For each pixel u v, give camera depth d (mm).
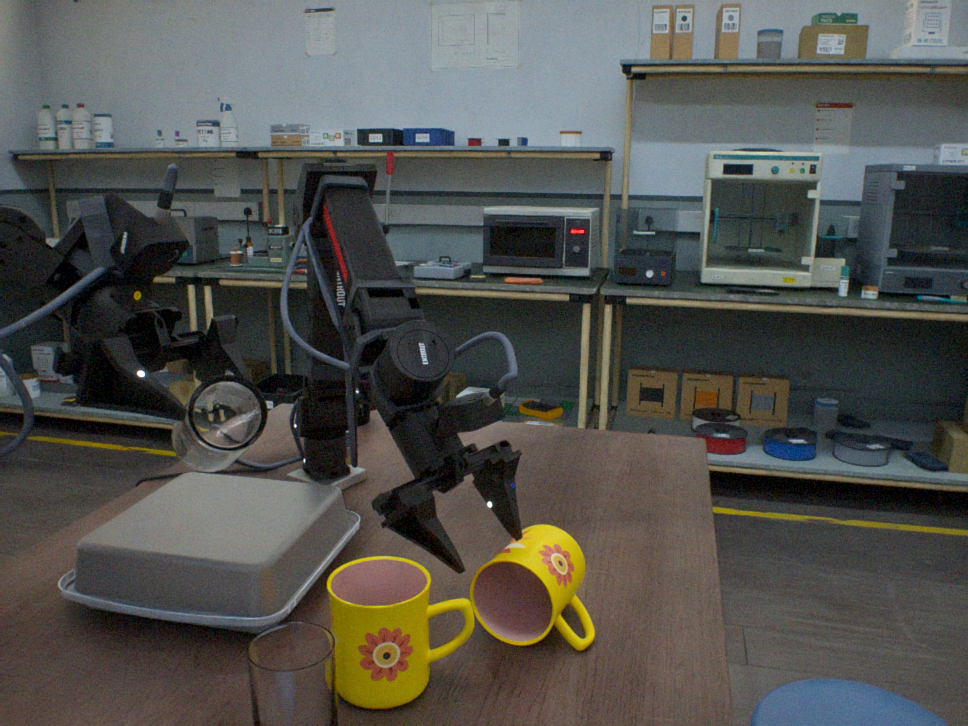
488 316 3794
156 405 594
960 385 3362
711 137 3382
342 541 889
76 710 640
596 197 3552
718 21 3107
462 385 3614
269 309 3978
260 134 3860
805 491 3046
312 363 1043
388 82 3656
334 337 1035
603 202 3487
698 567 903
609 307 2896
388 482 1146
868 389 3458
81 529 975
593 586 860
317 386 1053
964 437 2792
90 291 645
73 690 666
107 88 4000
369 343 777
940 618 2144
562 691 681
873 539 2633
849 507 2896
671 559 922
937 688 1839
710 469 2941
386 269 830
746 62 3003
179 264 3515
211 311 3298
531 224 3088
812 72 2984
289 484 940
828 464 2884
